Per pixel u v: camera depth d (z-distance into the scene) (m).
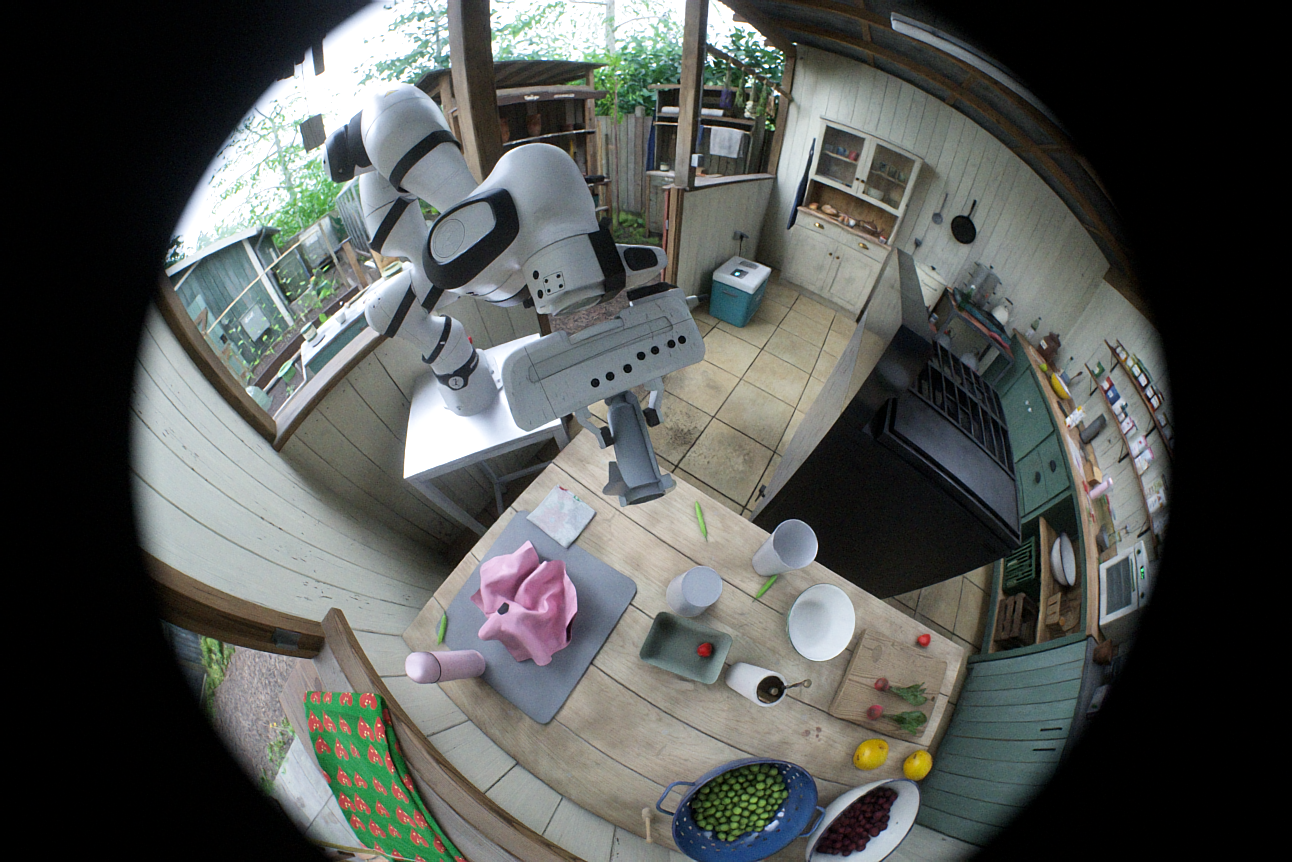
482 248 0.206
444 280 0.219
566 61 1.185
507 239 0.211
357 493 0.742
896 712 0.356
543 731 0.387
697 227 1.709
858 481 0.733
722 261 2.324
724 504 1.498
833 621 0.489
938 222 1.465
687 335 0.296
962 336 1.988
